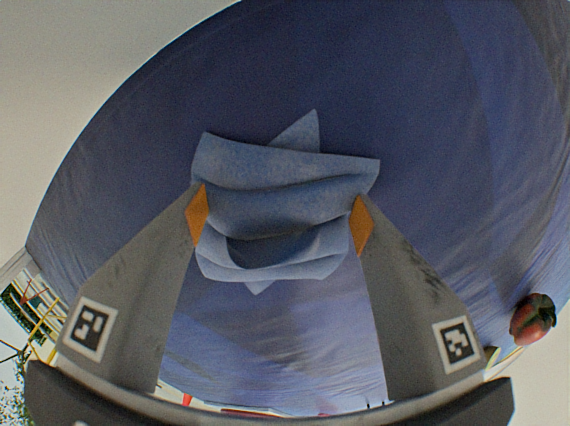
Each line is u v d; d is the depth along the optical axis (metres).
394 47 0.072
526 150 0.082
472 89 0.074
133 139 0.099
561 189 0.088
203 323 0.181
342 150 0.099
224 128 0.096
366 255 0.084
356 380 0.256
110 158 0.104
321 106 0.089
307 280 0.141
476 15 0.051
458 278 0.139
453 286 0.144
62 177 0.112
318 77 0.083
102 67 0.056
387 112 0.088
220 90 0.087
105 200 0.120
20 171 0.058
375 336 0.179
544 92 0.058
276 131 0.096
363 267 0.086
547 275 0.147
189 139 0.099
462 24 0.057
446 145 0.092
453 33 0.061
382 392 0.317
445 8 0.055
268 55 0.079
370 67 0.078
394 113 0.088
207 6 0.059
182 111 0.092
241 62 0.081
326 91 0.086
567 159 0.074
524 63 0.055
